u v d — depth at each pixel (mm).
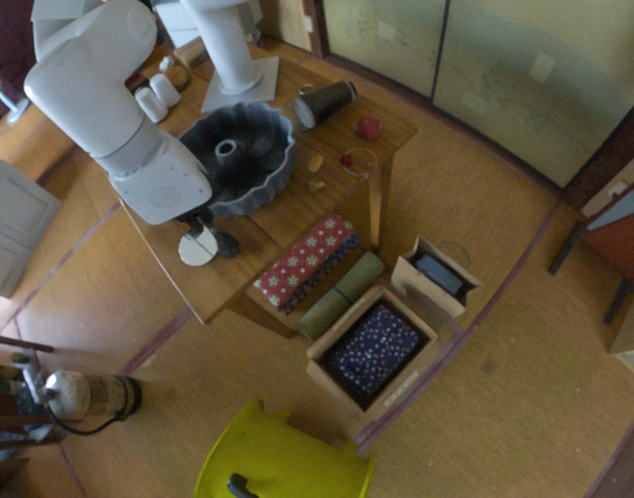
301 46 1927
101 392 936
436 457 915
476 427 932
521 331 1036
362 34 1509
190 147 619
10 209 1405
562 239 1142
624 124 765
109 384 1001
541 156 1183
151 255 1440
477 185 1314
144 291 1365
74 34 219
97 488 1002
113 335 1297
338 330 937
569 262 1098
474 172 1343
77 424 1136
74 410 806
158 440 1074
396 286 1148
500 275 1137
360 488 649
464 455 899
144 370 1207
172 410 1122
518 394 947
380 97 1629
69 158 1935
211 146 654
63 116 212
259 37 1943
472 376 1008
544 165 1202
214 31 584
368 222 1325
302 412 1058
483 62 1082
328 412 1045
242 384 1132
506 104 1148
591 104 829
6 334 1408
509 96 1106
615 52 637
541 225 1187
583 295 1032
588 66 745
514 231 1198
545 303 1056
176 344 1237
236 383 1137
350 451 811
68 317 1378
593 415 842
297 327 1193
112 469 1036
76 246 1560
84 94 208
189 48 862
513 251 1165
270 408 1080
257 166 610
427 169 1388
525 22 814
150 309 1322
